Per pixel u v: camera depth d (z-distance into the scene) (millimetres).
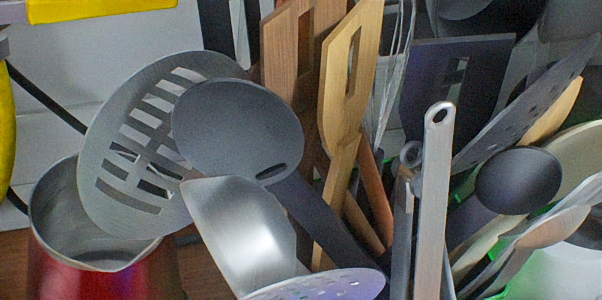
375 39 768
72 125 917
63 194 859
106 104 675
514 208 754
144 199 746
